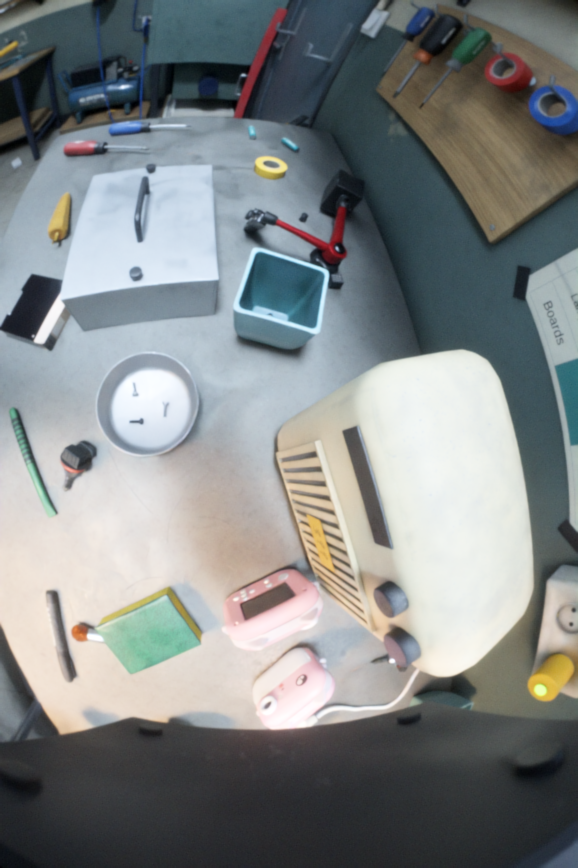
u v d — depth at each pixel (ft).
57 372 0.901
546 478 0.844
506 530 0.466
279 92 2.466
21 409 0.835
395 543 0.474
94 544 0.873
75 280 0.732
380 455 0.464
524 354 0.879
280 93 2.447
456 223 0.998
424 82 0.674
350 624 1.119
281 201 1.316
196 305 1.017
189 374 0.969
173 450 1.013
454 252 1.068
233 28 1.452
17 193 2.955
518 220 0.690
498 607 0.443
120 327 1.001
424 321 1.370
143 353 0.928
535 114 0.322
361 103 1.181
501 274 0.881
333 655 1.075
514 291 0.845
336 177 1.180
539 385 0.840
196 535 0.996
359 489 0.539
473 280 1.021
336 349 1.269
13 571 0.732
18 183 2.945
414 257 1.316
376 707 1.072
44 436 0.860
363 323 1.336
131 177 0.826
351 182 1.185
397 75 0.772
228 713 0.894
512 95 0.383
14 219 0.837
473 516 0.438
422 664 0.461
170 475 0.998
